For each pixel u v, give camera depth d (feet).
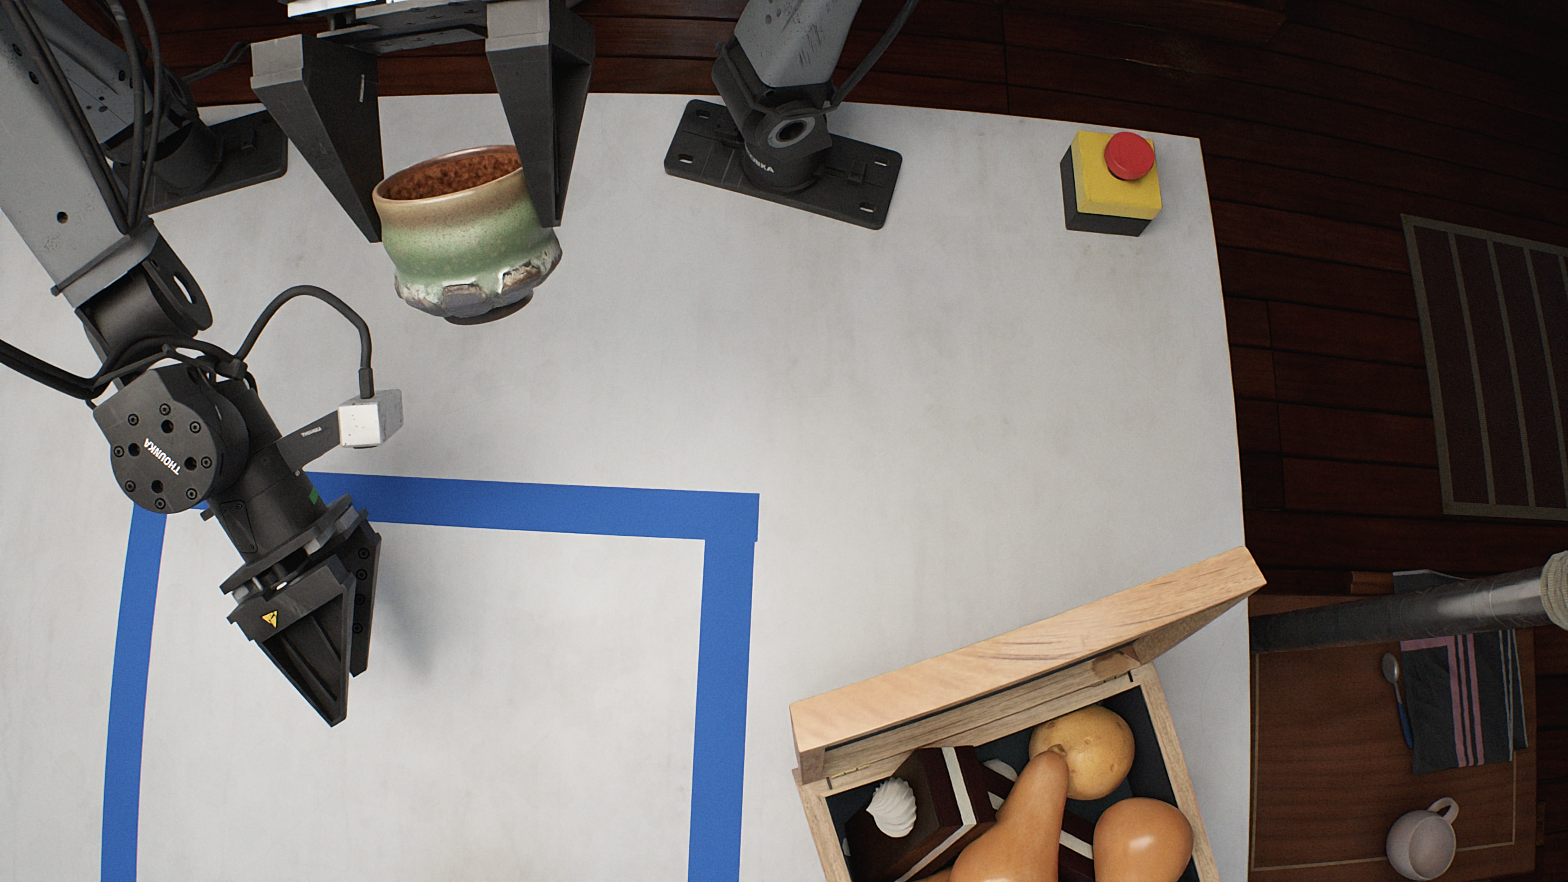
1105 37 5.998
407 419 2.271
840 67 5.858
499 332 2.334
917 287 2.395
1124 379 2.350
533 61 1.049
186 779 2.025
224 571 2.159
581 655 2.143
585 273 2.380
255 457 1.618
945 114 2.532
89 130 1.316
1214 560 1.403
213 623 2.126
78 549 2.156
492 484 2.236
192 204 2.414
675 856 2.035
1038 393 2.333
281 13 5.909
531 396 2.295
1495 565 5.137
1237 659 2.176
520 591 2.175
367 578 1.903
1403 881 3.204
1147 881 1.678
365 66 1.219
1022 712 1.870
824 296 2.381
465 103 2.506
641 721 2.110
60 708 2.048
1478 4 6.356
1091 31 6.006
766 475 2.262
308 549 1.600
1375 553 5.139
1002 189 2.476
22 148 1.285
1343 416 5.353
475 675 2.123
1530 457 5.319
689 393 2.307
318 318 2.333
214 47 5.835
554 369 2.314
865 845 1.895
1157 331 2.387
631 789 2.070
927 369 2.340
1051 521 2.252
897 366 2.339
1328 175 5.818
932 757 1.743
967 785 1.721
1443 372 5.446
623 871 2.022
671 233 2.414
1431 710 3.371
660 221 2.422
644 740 2.099
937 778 1.712
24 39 1.176
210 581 2.151
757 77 1.994
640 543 2.213
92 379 1.353
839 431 2.294
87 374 2.278
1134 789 2.048
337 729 2.076
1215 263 2.445
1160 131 5.815
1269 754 3.337
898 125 2.517
